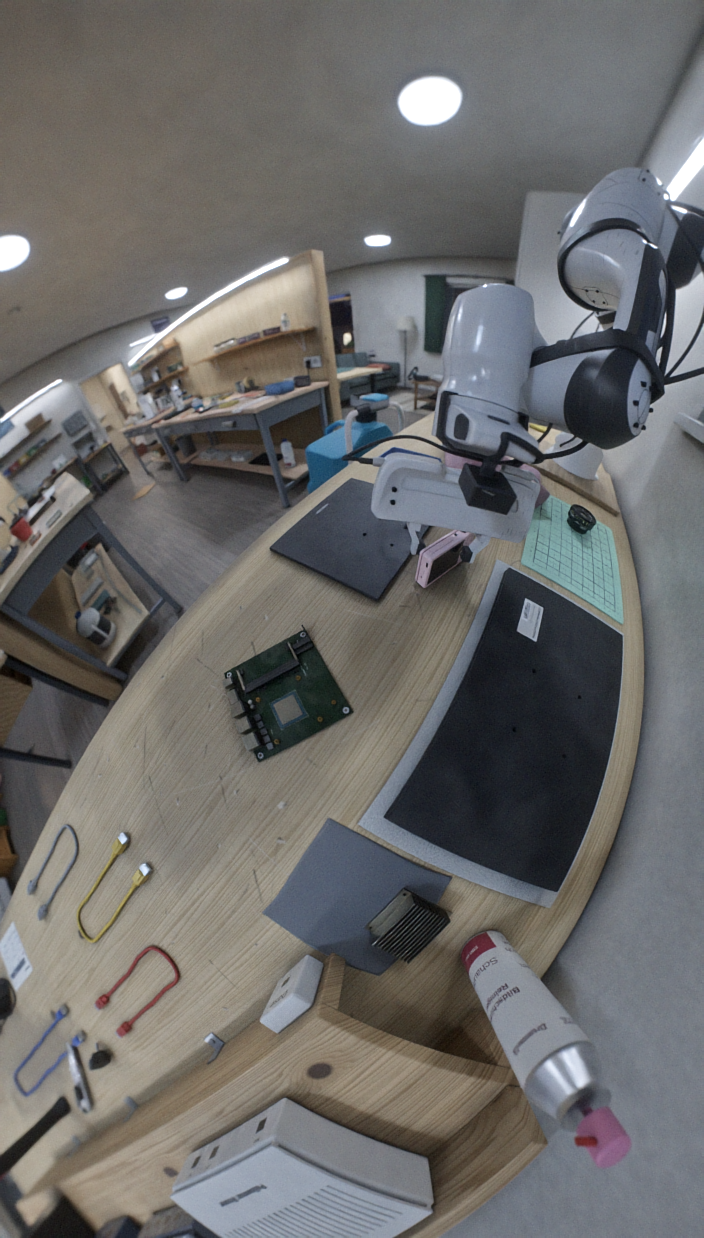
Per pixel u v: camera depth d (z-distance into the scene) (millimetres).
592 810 156
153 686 297
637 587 306
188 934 128
